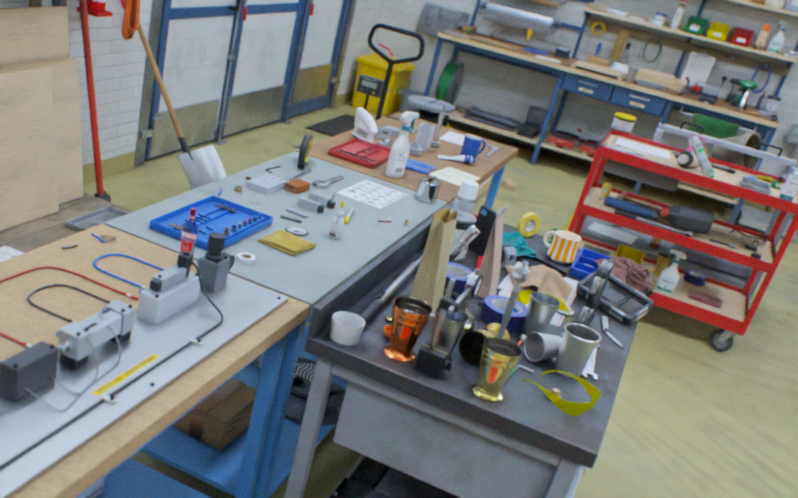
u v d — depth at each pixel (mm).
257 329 1979
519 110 8227
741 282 5199
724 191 4351
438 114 6097
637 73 7381
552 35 7875
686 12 7361
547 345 2036
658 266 4983
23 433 1453
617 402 3906
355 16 7834
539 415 1844
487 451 1948
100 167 4638
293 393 3032
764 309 5444
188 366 1751
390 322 2108
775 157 4901
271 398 2239
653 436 3692
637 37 7549
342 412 2081
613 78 7143
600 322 2376
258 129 6866
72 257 2121
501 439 1872
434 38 8336
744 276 5241
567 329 2041
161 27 5196
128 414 1582
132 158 5408
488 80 8254
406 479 2688
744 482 3502
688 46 7406
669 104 7040
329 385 2038
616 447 3547
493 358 1809
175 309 1934
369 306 2088
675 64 7531
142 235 2328
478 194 6342
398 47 8515
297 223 2650
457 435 1967
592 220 5749
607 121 7926
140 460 2851
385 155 3560
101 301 1948
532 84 8095
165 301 1877
